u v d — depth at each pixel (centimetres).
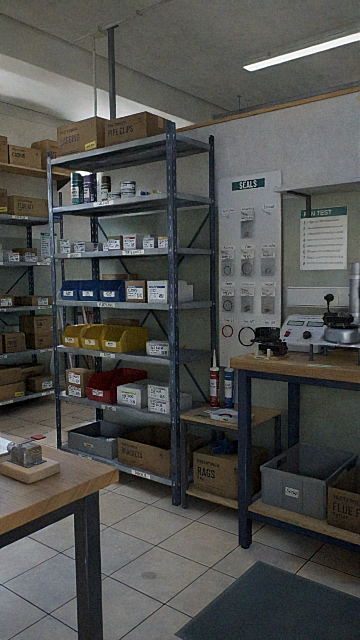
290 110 262.6
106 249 316.5
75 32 351.7
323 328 240.6
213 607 192.4
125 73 409.8
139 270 334.2
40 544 239.9
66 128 315.3
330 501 211.4
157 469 287.1
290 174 265.3
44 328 485.6
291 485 224.3
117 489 299.9
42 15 328.0
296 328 248.1
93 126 300.1
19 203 462.7
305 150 259.4
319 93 437.8
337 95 246.6
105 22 338.4
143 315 335.0
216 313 299.9
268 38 365.3
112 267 349.0
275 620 184.7
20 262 459.0
